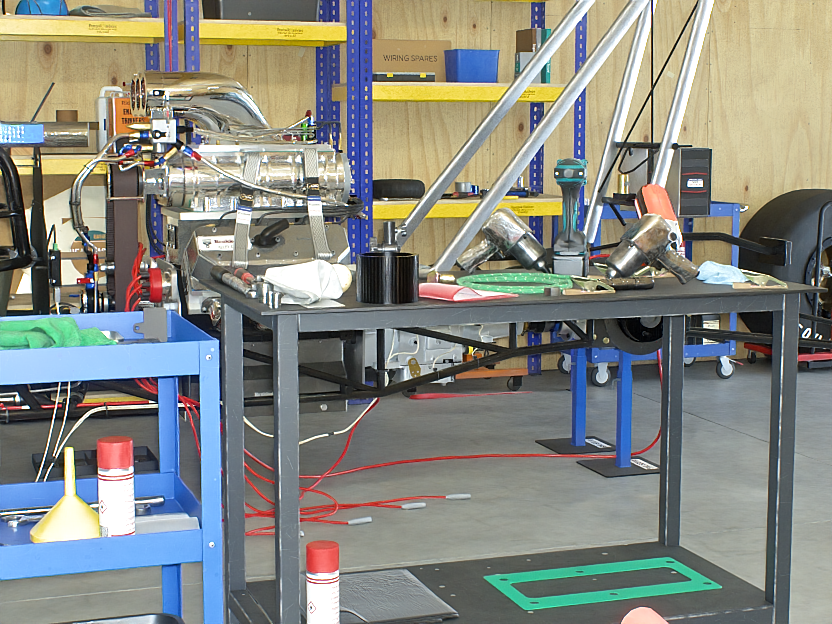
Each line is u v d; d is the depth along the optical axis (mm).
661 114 7561
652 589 3282
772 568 3185
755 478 5253
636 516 4743
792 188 7860
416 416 6364
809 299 7423
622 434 5383
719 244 7757
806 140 7854
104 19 6088
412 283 2835
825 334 7483
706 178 5349
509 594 3247
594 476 5282
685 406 6594
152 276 4725
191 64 6218
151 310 2896
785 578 3186
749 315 7594
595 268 3515
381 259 2805
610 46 5132
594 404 6639
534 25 7236
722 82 7653
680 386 3597
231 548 3278
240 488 3269
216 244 4701
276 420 2793
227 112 4868
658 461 5517
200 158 4795
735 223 7168
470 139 5565
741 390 6991
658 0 7482
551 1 7296
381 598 3195
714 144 7679
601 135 7467
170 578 3115
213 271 3208
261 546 4403
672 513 3631
